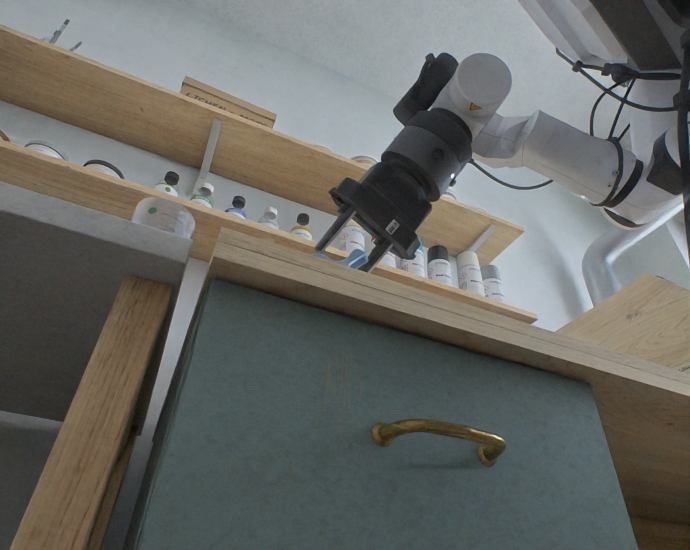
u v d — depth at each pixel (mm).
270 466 345
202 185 1105
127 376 382
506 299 1497
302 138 1530
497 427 454
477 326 486
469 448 426
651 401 592
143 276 438
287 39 1775
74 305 485
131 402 372
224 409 355
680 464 789
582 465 471
